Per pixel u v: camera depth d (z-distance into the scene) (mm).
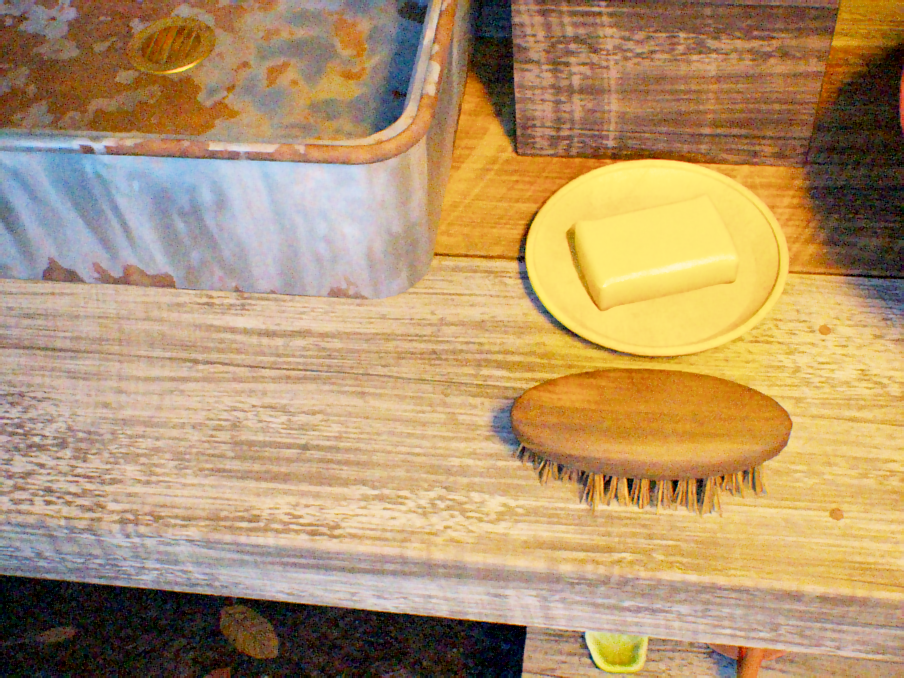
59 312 674
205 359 645
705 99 667
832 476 571
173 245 639
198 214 613
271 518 581
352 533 573
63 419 628
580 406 549
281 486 592
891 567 540
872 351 614
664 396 549
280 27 799
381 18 797
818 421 591
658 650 974
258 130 737
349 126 733
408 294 662
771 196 686
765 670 957
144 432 619
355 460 598
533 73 669
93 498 596
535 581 568
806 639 603
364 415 614
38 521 592
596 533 562
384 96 748
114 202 614
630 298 632
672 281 628
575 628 630
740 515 562
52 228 641
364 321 653
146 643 1307
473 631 1285
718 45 637
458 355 634
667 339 624
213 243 633
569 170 712
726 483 573
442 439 602
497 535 566
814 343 620
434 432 605
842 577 539
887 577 537
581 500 569
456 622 1293
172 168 585
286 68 772
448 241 685
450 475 588
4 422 630
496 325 644
